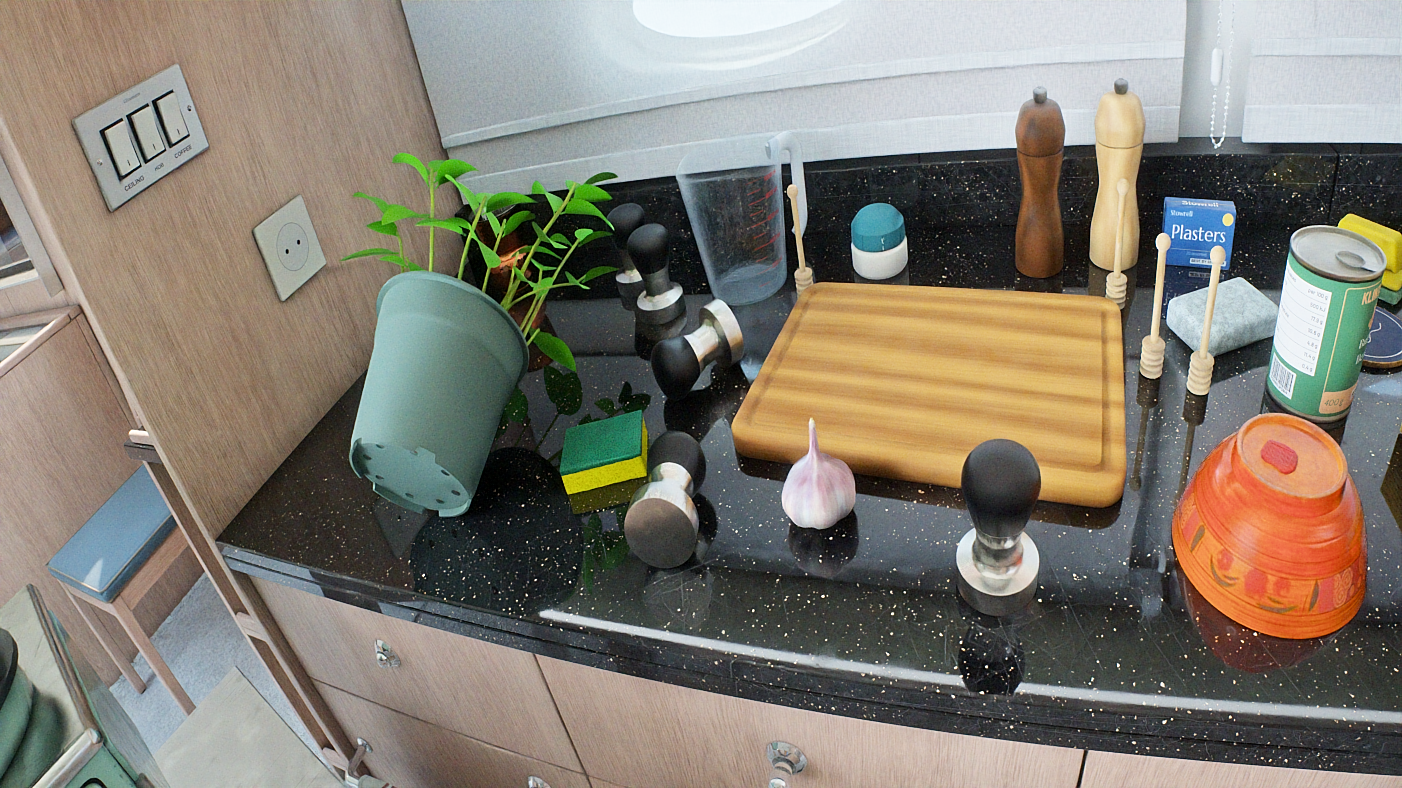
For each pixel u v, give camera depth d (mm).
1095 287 704
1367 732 330
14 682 375
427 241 1099
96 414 2026
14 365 1780
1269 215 702
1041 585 472
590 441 684
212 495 770
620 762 664
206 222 754
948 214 860
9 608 480
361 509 741
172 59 699
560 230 1089
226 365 786
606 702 618
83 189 619
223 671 2005
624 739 639
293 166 863
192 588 2342
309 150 885
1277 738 356
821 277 853
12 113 549
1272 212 700
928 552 521
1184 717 376
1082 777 454
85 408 1992
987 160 811
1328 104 635
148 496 1867
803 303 782
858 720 505
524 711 686
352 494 767
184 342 735
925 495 563
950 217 861
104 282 645
